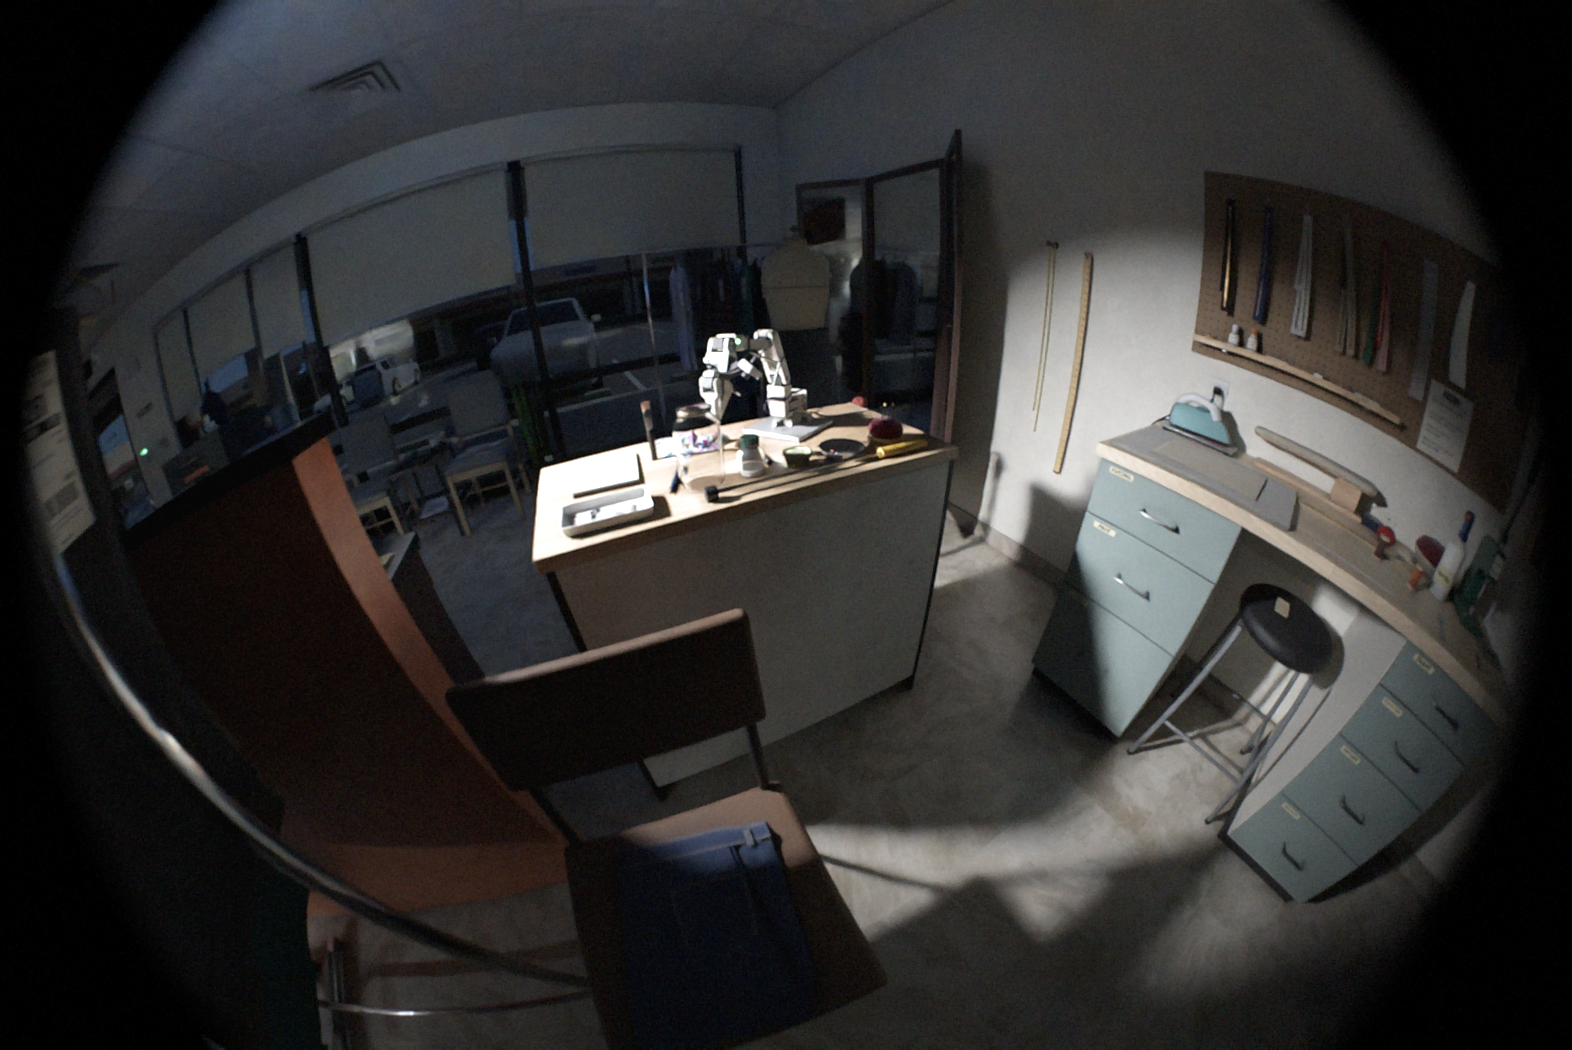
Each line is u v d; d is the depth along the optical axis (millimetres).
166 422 1093
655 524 725
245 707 318
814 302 1828
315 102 626
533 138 1946
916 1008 579
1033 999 529
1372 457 482
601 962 425
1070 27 707
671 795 1117
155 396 937
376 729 461
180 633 224
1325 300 490
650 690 518
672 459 976
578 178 2241
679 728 556
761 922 486
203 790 87
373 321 1993
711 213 2765
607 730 513
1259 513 584
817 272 1768
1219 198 662
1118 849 799
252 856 127
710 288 2870
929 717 1310
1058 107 978
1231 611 1036
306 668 372
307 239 1430
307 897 309
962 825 979
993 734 1220
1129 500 898
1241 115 436
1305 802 429
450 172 1795
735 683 566
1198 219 773
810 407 2037
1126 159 882
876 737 1266
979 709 1311
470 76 1158
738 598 875
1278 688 850
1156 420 1084
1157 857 734
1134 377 1222
